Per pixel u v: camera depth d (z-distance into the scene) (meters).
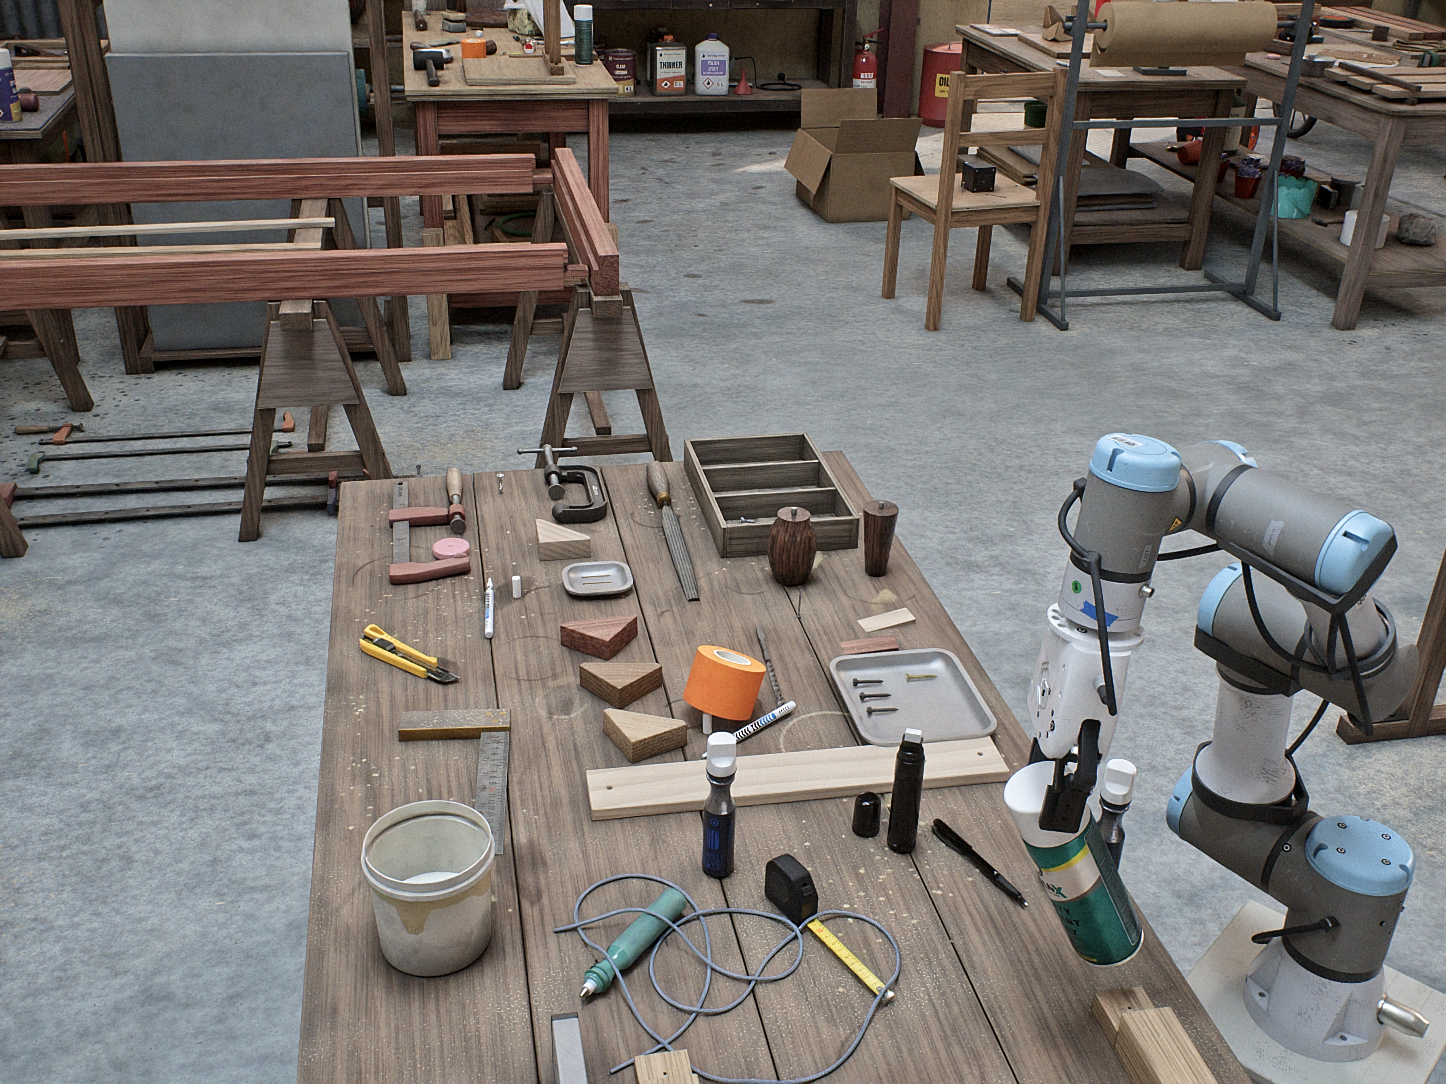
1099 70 5.458
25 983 2.267
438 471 3.943
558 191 4.099
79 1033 2.182
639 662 1.766
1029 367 4.753
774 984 1.302
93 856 2.532
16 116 4.198
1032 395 4.537
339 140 4.327
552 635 1.816
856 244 5.947
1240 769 1.316
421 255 3.314
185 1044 2.168
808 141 6.348
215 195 4.016
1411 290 5.588
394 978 1.297
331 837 1.465
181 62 4.140
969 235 6.106
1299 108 5.295
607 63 7.351
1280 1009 1.332
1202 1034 1.263
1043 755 1.192
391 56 7.557
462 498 2.148
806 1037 1.249
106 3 4.078
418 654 1.746
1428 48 7.198
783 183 6.800
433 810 1.340
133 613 3.251
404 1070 1.206
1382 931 1.274
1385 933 1.278
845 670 1.749
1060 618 1.104
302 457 3.505
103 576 3.394
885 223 6.237
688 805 1.511
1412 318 5.292
